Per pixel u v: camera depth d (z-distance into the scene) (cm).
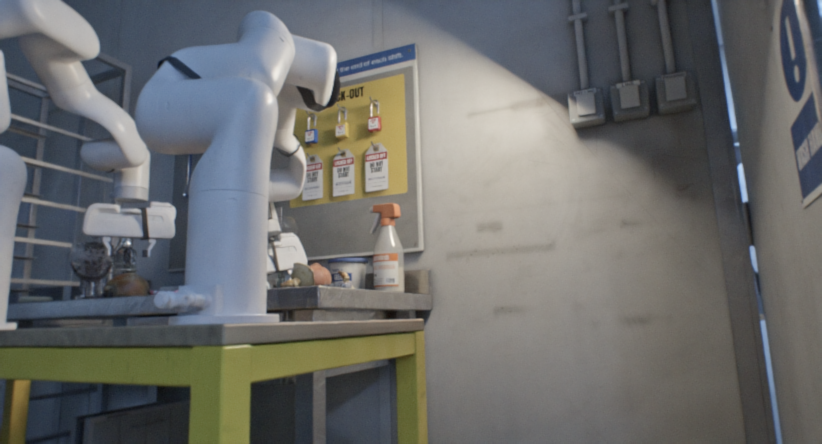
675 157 121.6
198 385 37.9
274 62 73.7
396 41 158.0
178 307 56.7
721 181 116.6
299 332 46.1
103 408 170.0
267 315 60.1
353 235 151.5
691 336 114.5
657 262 119.7
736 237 113.7
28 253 200.0
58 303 118.4
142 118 63.3
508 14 144.5
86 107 108.8
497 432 128.1
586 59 133.7
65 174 213.4
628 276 121.7
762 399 107.1
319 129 162.4
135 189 123.3
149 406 140.8
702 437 110.7
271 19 81.2
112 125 111.2
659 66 126.2
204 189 60.7
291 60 81.4
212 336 38.1
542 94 137.0
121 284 119.0
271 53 74.2
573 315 125.3
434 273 141.4
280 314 94.9
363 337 57.1
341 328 52.7
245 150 62.3
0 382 209.6
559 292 127.5
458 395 133.5
